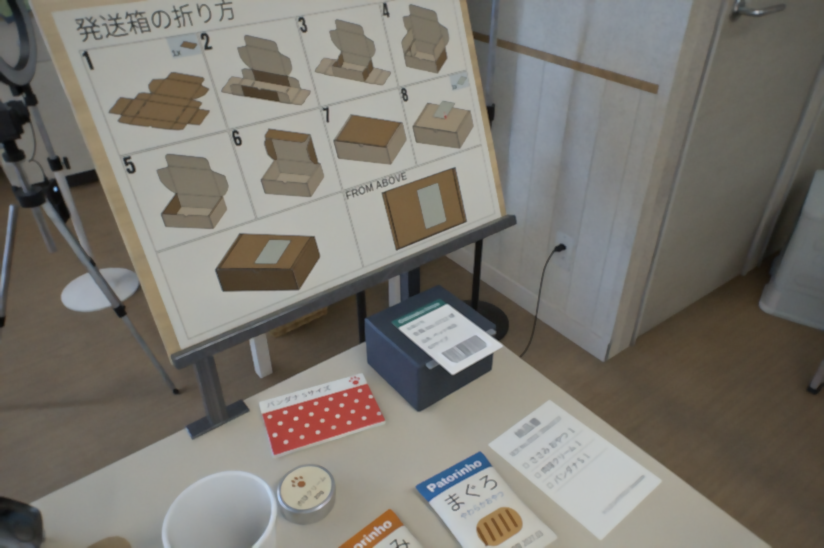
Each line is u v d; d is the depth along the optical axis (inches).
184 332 20.22
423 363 27.37
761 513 60.30
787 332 81.74
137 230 19.09
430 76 24.25
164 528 19.69
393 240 24.19
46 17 17.27
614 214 68.05
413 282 32.00
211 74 19.75
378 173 23.48
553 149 71.81
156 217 19.34
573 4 63.11
